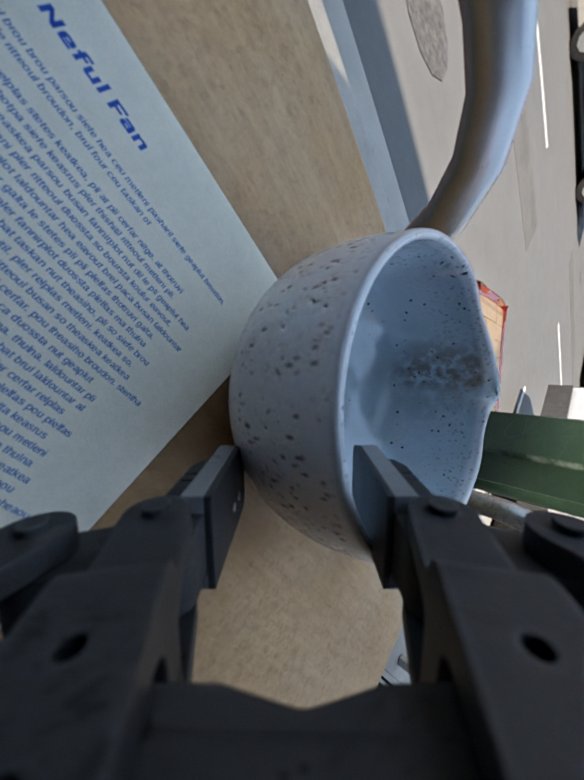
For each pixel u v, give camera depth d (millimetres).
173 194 108
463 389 144
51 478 90
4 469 83
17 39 78
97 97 91
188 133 111
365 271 69
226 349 127
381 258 71
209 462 79
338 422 63
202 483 67
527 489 448
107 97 93
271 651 154
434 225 301
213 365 123
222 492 70
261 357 79
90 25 89
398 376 165
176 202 109
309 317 72
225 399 128
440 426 149
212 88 116
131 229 100
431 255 106
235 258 127
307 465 70
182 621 52
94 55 90
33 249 84
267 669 153
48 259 86
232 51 120
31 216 83
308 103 149
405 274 123
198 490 63
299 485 74
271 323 81
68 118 87
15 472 84
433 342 147
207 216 118
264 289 138
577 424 406
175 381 113
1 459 82
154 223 105
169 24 104
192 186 113
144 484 108
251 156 129
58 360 89
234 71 121
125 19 95
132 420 104
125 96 96
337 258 80
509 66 204
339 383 63
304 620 170
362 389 165
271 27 132
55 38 83
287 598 160
